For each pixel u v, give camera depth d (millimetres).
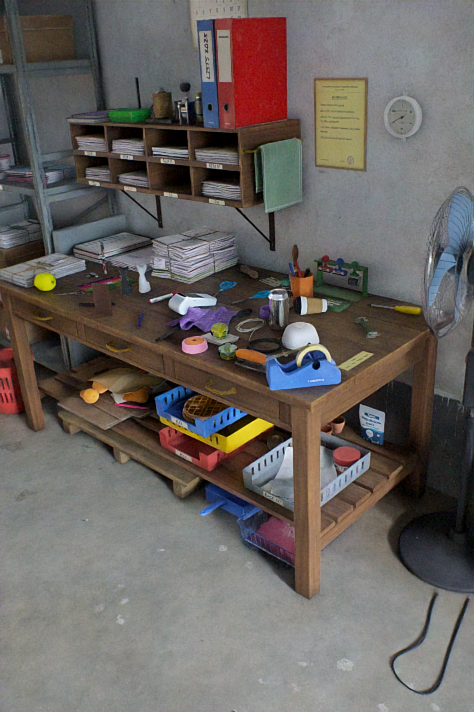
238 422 2623
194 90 2806
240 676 1907
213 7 2578
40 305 2653
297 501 2024
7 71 2949
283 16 2382
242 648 1998
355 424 2832
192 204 3059
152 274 2847
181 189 2672
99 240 3227
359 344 2109
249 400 2035
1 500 2729
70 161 3611
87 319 2438
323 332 2212
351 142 2368
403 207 2321
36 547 2457
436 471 2619
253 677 1902
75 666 1964
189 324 2328
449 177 2166
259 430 2538
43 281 2690
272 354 2075
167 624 2097
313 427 1901
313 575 2131
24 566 2367
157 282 2765
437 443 2569
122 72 3077
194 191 2541
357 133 2338
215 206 2961
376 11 2136
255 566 2314
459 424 2470
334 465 2409
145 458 2799
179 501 2669
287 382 1855
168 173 2753
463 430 2466
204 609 2147
